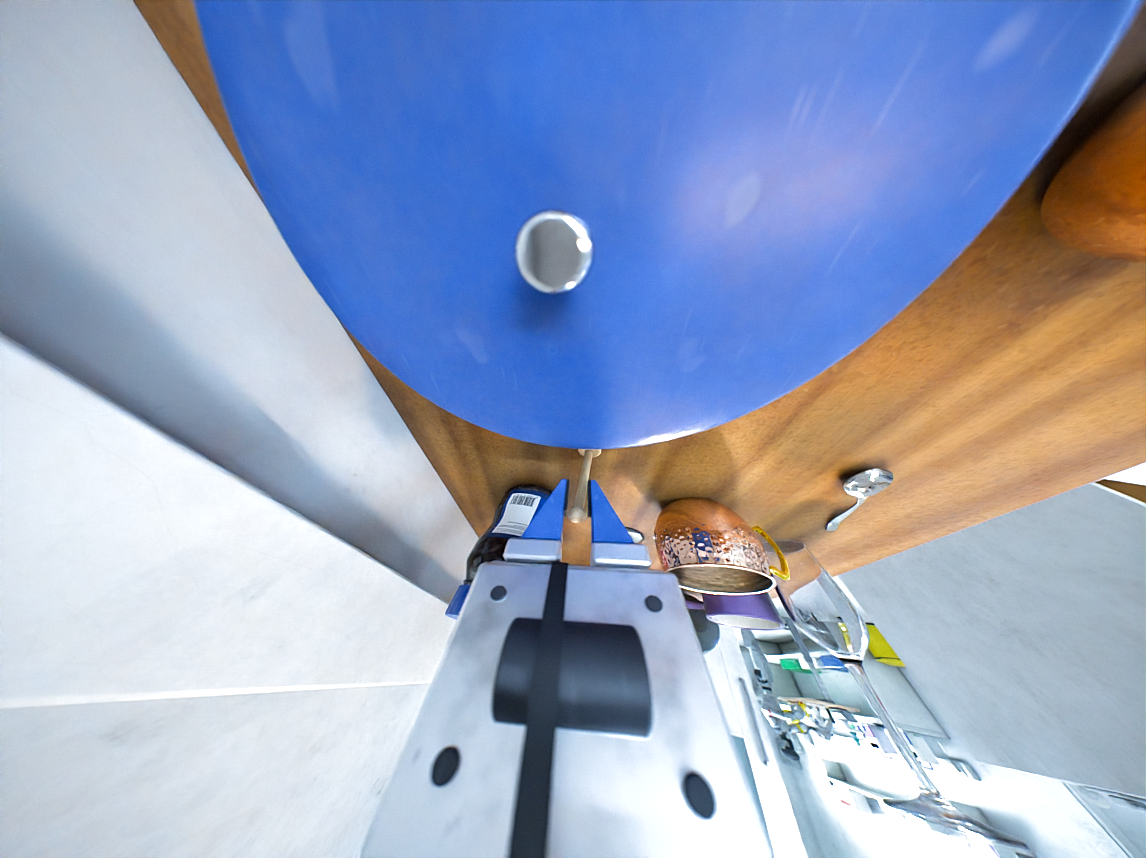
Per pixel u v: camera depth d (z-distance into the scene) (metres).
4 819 0.101
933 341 0.136
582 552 0.453
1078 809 1.551
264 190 0.074
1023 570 0.950
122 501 0.090
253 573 0.128
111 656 0.092
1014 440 0.167
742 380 0.091
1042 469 0.179
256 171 0.071
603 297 0.078
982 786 1.926
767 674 2.854
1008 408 0.153
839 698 3.016
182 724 0.145
